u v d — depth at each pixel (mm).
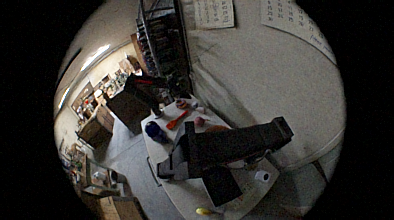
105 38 607
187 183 368
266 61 250
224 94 614
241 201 257
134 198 675
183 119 669
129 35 1469
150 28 430
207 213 220
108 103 1328
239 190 271
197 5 252
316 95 107
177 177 111
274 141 120
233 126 723
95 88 1708
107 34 534
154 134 548
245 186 311
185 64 748
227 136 127
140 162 1211
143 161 1227
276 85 267
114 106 1482
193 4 260
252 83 375
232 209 235
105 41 722
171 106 790
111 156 1235
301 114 198
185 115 695
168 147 524
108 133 1570
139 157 1278
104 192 531
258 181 309
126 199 517
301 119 203
